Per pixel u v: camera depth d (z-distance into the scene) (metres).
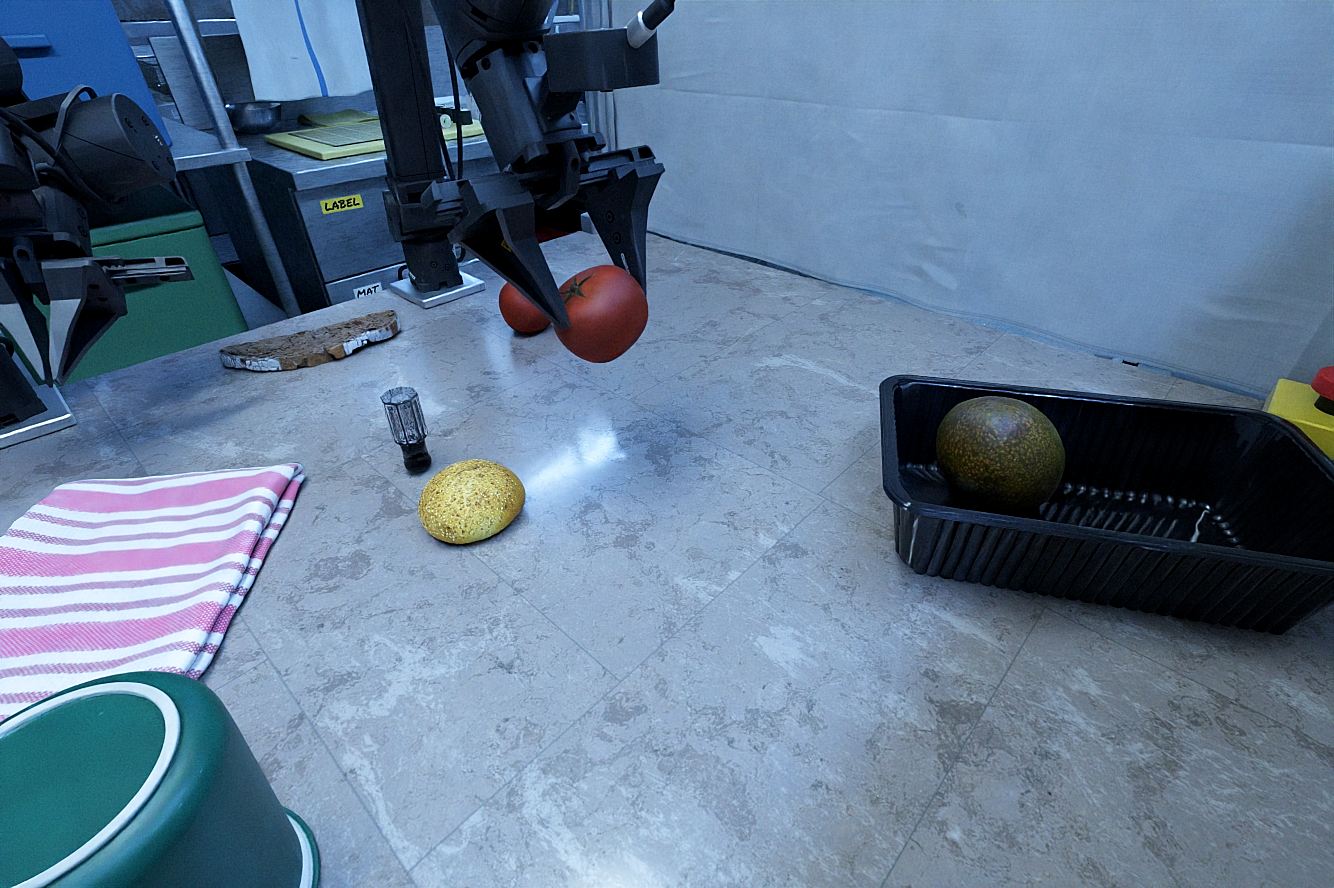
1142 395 0.585
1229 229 0.549
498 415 0.579
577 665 0.361
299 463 0.524
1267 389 0.575
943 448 0.438
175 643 0.354
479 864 0.279
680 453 0.525
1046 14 0.569
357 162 1.305
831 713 0.334
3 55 0.459
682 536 0.445
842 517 0.458
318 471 0.515
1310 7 0.469
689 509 0.468
